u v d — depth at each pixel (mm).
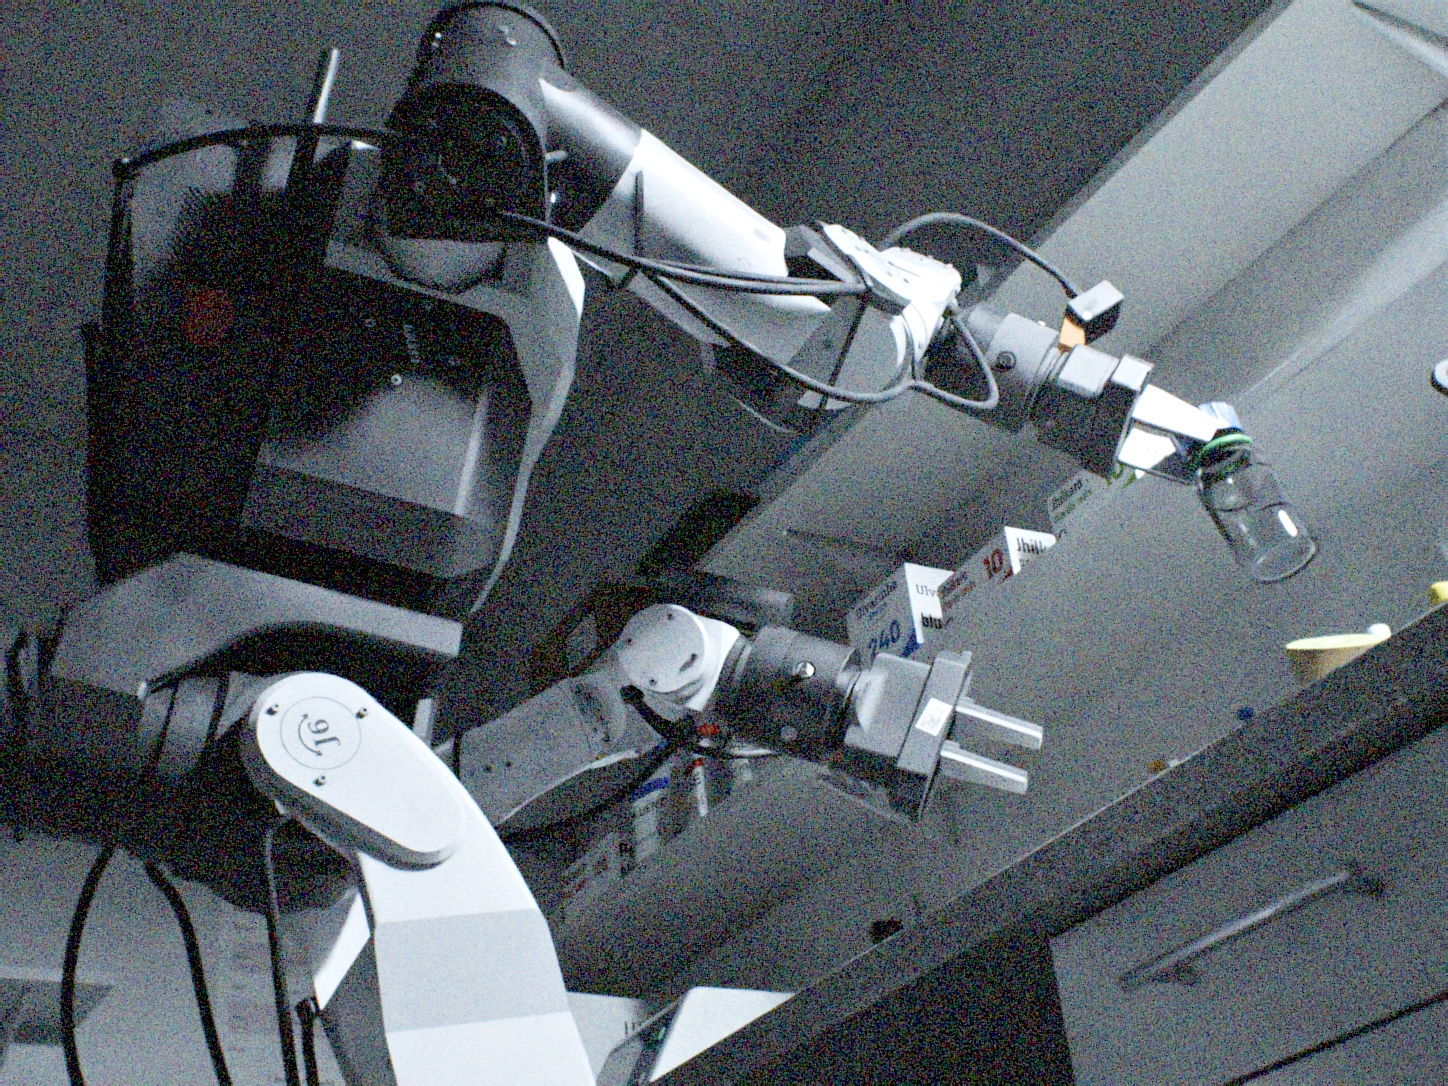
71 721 1160
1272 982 1219
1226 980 1253
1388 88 2028
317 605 1243
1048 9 2694
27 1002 3191
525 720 1480
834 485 2589
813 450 2545
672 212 1288
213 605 1218
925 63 2944
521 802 1493
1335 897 1188
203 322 1247
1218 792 1229
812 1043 1587
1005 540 2198
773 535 2685
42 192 3230
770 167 3311
